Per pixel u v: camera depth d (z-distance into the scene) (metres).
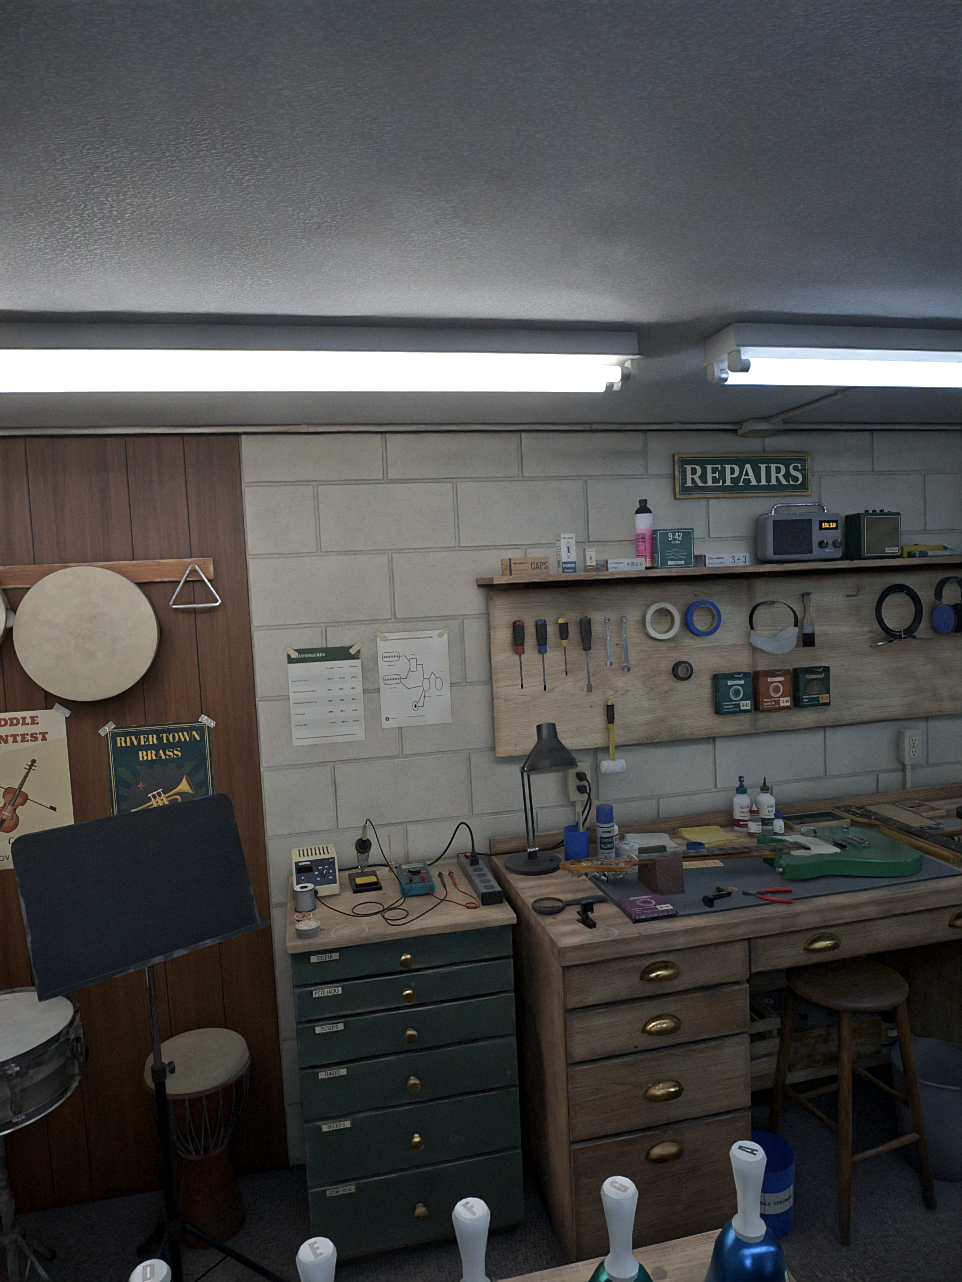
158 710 2.285
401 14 0.650
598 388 1.621
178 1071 2.104
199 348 1.368
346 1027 1.964
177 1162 2.366
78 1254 2.131
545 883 2.231
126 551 2.244
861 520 2.561
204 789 2.323
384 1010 1.997
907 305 1.444
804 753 2.728
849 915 1.993
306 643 2.361
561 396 2.051
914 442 2.751
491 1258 2.069
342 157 0.866
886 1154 2.365
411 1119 2.012
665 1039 1.939
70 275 1.139
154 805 2.296
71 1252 2.138
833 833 2.364
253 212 0.981
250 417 2.119
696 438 2.582
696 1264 0.644
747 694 2.577
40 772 2.228
